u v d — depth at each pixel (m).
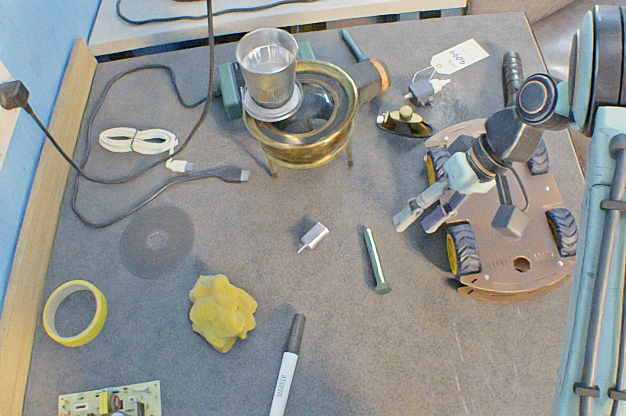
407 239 0.715
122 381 0.673
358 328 0.665
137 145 0.852
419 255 0.701
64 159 0.858
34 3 0.830
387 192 0.755
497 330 0.636
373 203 0.749
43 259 0.773
